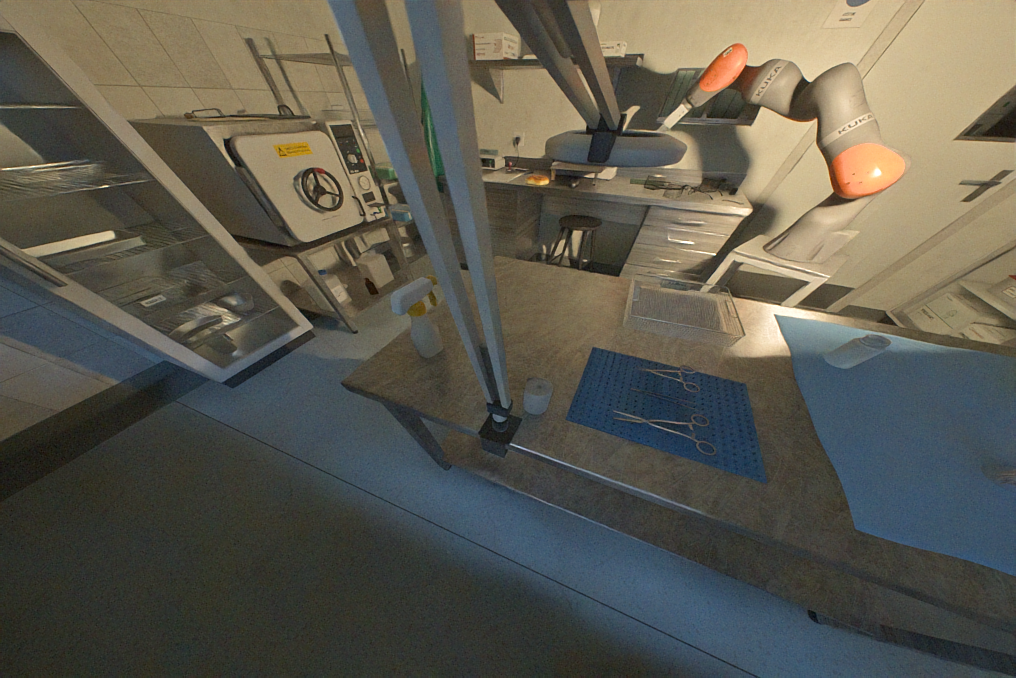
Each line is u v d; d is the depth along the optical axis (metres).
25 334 1.128
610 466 0.398
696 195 1.583
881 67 1.267
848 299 2.056
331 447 1.273
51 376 1.224
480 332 0.623
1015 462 0.412
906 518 0.353
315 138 1.223
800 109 1.038
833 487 0.381
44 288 0.879
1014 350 0.604
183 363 1.261
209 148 1.032
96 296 0.958
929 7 1.123
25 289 1.092
